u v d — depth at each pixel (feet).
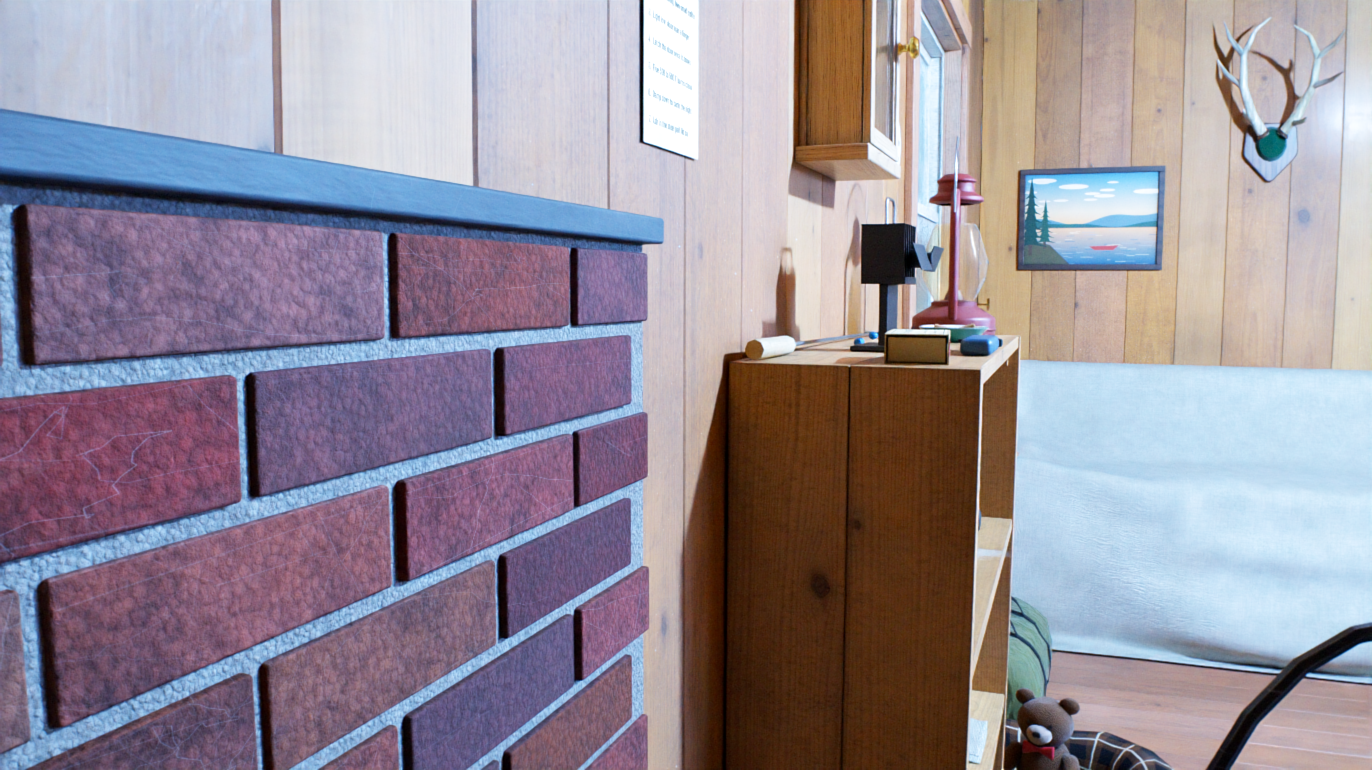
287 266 1.513
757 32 4.017
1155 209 12.713
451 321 1.923
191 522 1.378
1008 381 6.037
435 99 2.028
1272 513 10.063
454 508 1.943
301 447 1.557
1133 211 12.811
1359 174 11.856
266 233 1.470
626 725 2.813
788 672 3.795
